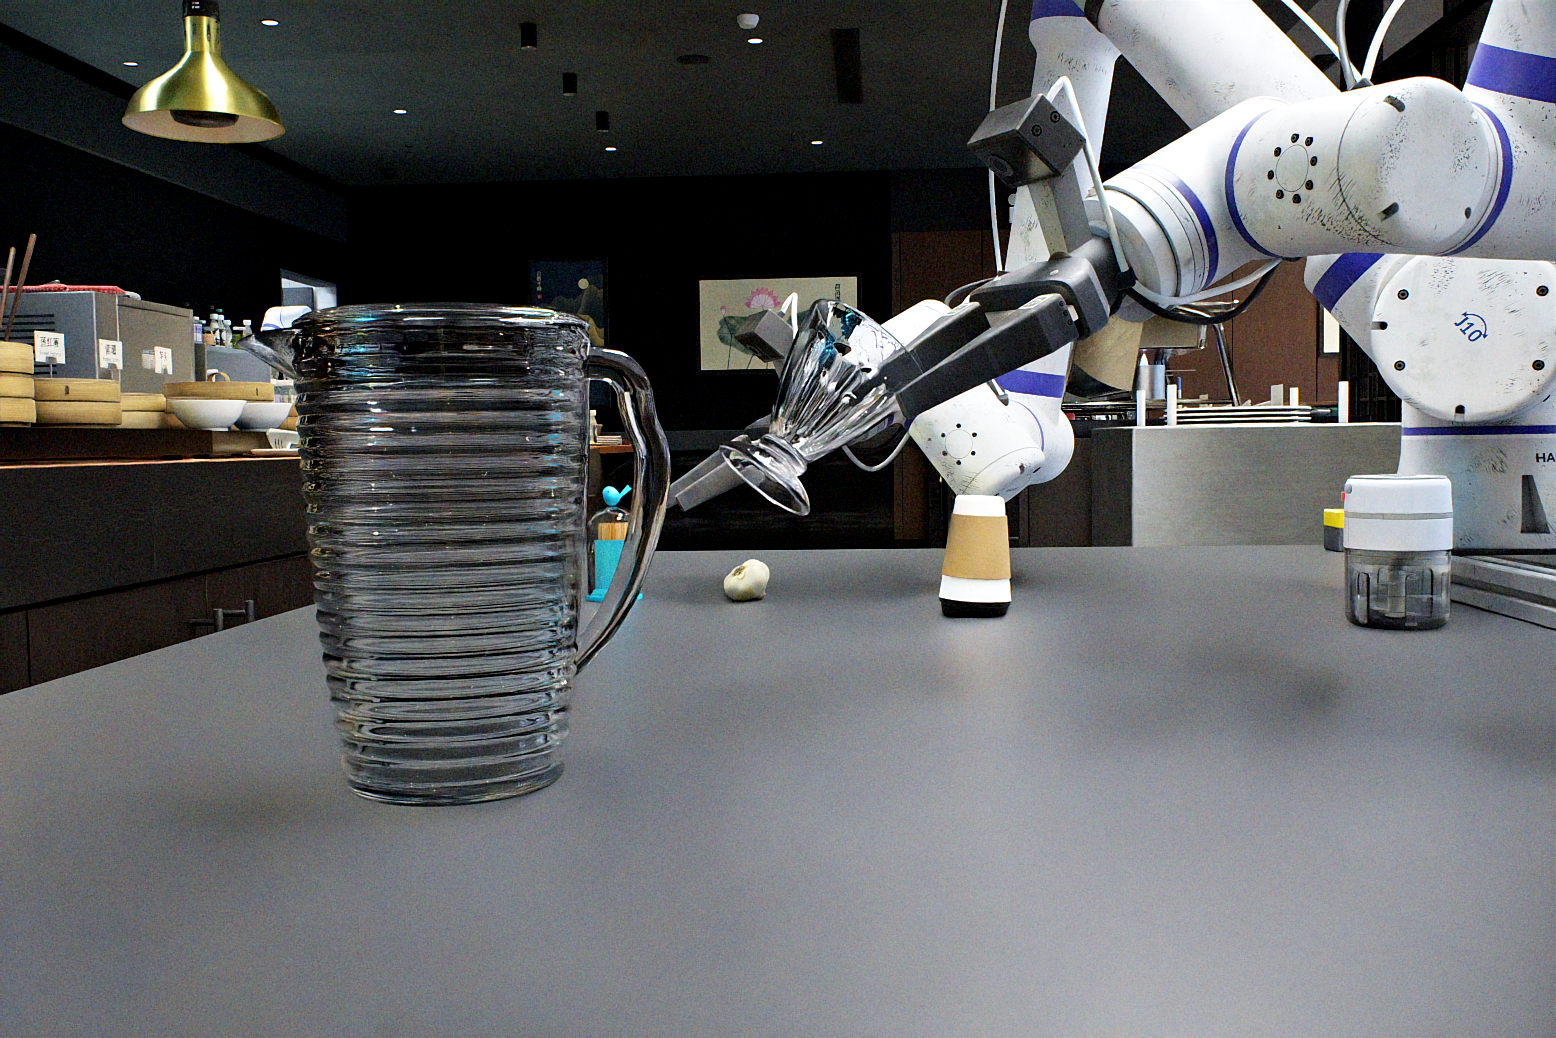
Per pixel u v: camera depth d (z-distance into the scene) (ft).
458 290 35.296
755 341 4.864
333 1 20.698
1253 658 3.306
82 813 2.059
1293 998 1.317
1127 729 2.531
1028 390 5.200
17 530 4.810
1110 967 1.401
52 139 23.031
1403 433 4.781
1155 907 1.576
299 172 32.902
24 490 4.851
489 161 32.559
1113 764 2.264
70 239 23.530
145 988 1.385
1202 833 1.865
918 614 4.230
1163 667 3.198
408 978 1.401
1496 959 1.406
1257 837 1.843
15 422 5.539
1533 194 2.918
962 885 1.664
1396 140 2.702
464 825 1.961
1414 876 1.671
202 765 2.359
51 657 5.082
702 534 35.166
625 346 35.055
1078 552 6.385
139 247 25.727
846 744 2.443
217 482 6.266
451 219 35.212
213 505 6.225
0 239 21.651
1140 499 8.182
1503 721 2.549
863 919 1.552
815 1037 1.247
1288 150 2.889
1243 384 33.974
